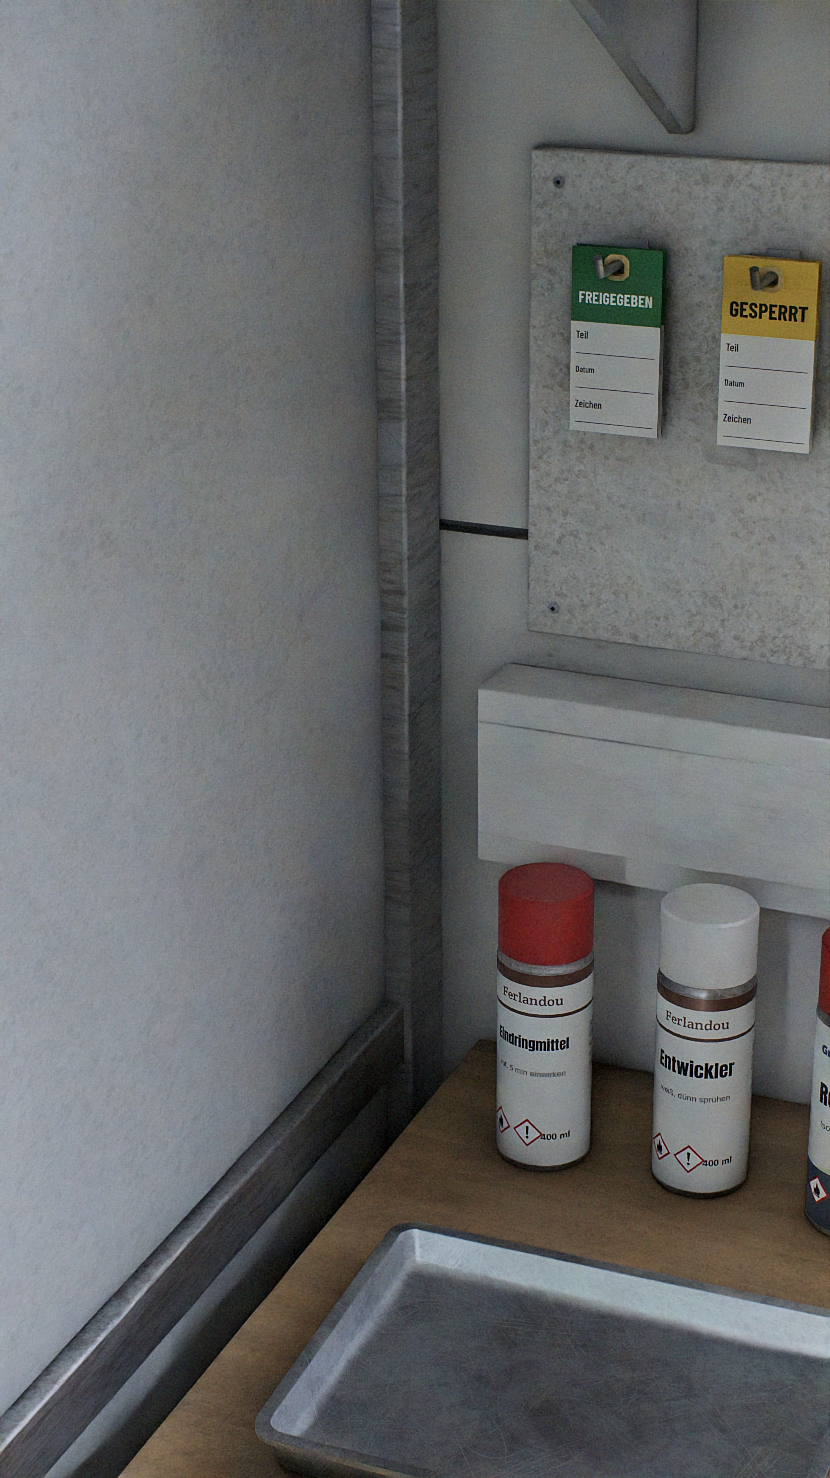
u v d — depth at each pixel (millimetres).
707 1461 1393
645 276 1548
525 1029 1642
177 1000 1490
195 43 1343
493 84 1591
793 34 1503
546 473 1656
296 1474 1392
